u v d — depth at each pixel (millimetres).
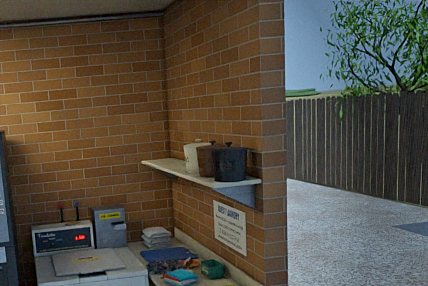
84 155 3502
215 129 2704
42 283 2821
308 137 9881
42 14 3176
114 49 3404
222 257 2800
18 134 3429
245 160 2227
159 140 3541
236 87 2396
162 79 3472
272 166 2228
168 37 3325
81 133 3474
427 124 6990
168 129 3535
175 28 3169
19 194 3498
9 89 3373
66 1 2876
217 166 2253
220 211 2746
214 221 2850
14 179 3477
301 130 10096
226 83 2503
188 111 3095
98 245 3392
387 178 7874
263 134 2199
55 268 3011
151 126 3519
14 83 3370
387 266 5001
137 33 3403
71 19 3317
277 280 2322
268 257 2298
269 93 2171
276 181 2241
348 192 8779
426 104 6971
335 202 8086
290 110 10419
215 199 2811
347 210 7475
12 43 3326
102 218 3363
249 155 2337
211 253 2921
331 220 6982
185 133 3193
